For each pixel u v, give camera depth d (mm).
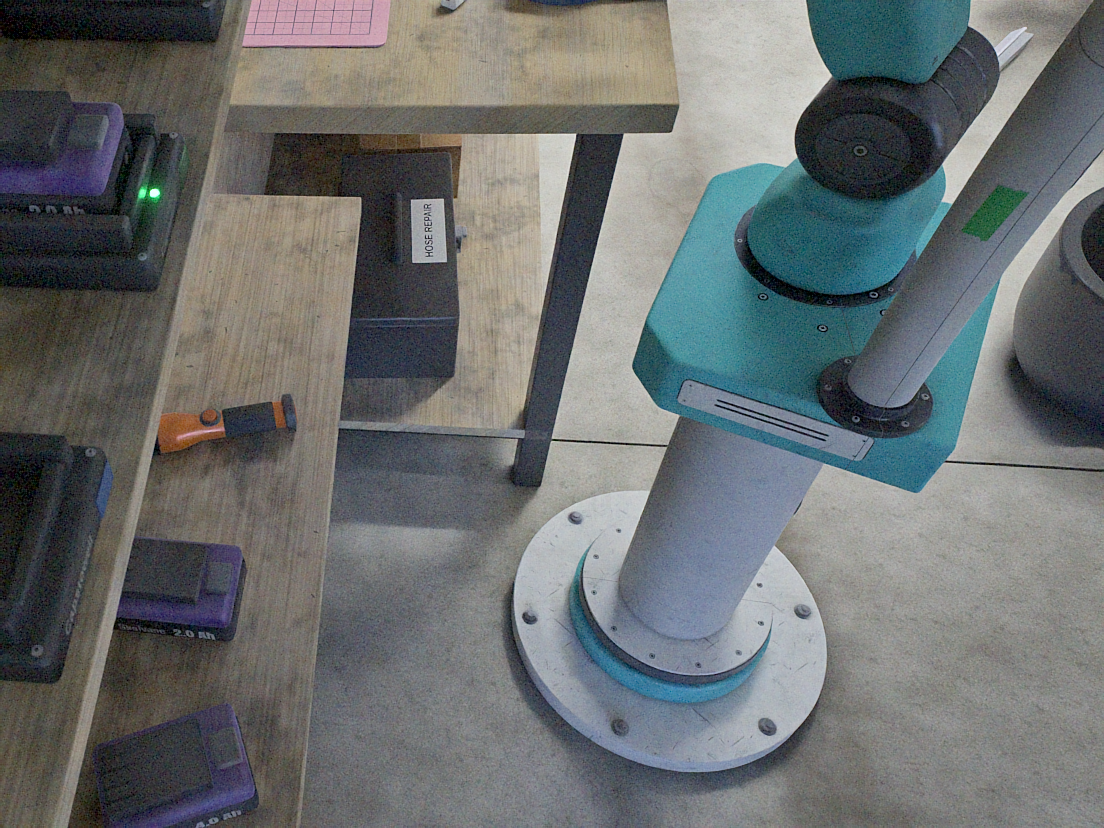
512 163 2273
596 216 1452
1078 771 1670
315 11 1440
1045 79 731
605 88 1301
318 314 1153
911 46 892
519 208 2193
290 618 944
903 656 1777
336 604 1903
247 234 1234
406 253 1911
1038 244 2255
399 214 1934
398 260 1888
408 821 1680
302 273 1191
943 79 921
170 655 933
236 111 1354
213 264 1211
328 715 1787
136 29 854
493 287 2072
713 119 2565
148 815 809
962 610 1816
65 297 706
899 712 1726
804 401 1009
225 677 917
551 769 1709
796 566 1880
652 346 1079
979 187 795
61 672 542
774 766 1690
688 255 1126
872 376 956
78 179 663
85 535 568
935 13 876
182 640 941
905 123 920
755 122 2545
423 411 1912
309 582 963
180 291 703
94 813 861
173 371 1122
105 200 678
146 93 826
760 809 1655
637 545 1607
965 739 1699
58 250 690
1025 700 1729
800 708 1692
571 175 1425
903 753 1691
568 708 1717
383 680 1815
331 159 2331
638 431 2068
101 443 633
